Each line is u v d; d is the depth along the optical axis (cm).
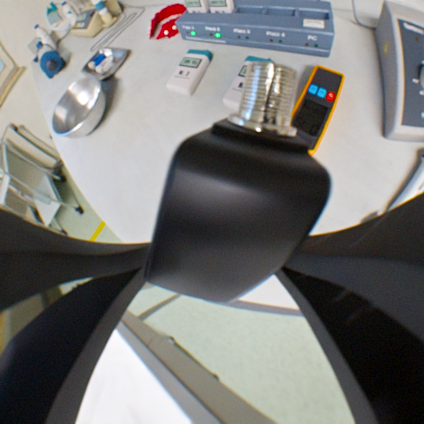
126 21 66.0
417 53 12.4
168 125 26.5
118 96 34.8
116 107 32.5
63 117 30.3
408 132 9.8
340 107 19.9
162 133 25.6
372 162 12.6
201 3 36.8
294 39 26.9
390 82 15.8
